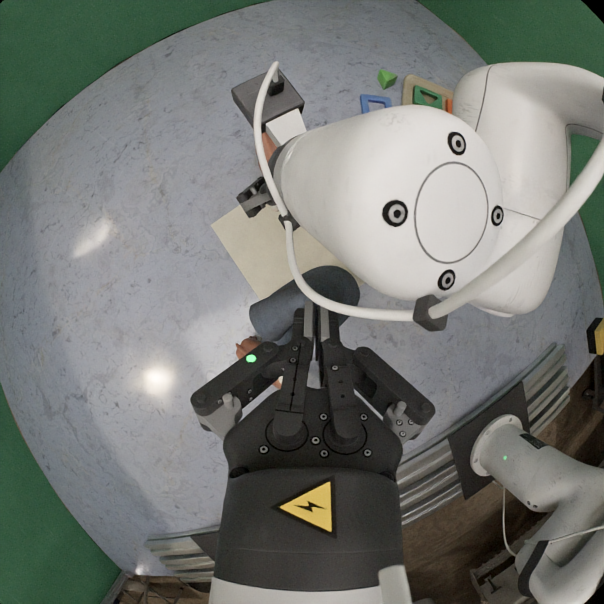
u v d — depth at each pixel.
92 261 0.449
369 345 0.445
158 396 0.448
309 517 0.073
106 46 0.368
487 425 0.395
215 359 0.447
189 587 1.290
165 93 0.447
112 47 0.383
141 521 0.450
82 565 0.347
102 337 0.449
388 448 0.118
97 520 0.451
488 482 0.397
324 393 0.144
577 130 0.068
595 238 0.410
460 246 0.087
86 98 0.449
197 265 0.447
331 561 0.061
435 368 0.444
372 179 0.075
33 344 0.451
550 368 0.408
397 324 0.445
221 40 0.446
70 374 0.450
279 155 0.181
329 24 0.444
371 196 0.077
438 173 0.074
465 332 0.444
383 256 0.085
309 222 0.125
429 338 0.444
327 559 0.061
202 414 0.135
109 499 0.450
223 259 0.447
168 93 0.447
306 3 0.444
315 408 0.136
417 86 0.423
